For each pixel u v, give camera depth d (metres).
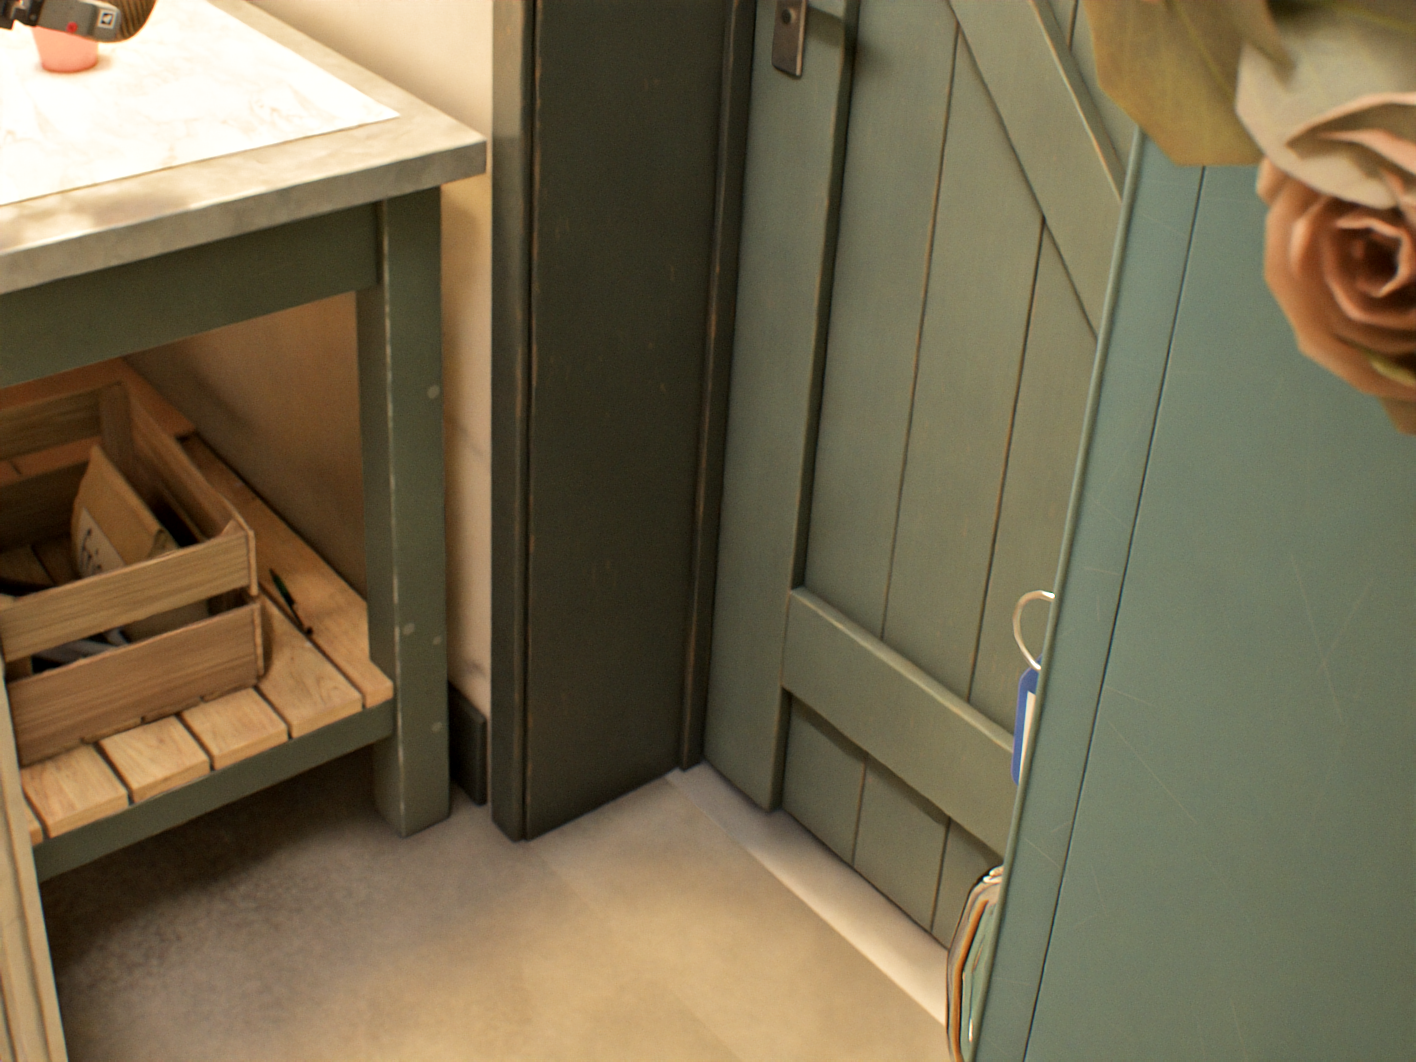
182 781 1.843
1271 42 0.202
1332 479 0.319
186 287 1.624
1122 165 1.476
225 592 1.897
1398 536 0.311
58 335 1.563
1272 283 0.206
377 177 1.643
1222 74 0.217
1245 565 0.340
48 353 1.564
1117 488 0.365
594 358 1.830
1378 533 0.314
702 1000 1.871
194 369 2.546
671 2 1.708
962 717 1.784
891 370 1.770
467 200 1.805
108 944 1.908
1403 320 0.196
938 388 1.722
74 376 2.425
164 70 1.831
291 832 2.070
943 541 1.771
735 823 2.106
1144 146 0.338
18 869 1.410
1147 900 0.383
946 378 1.709
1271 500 0.331
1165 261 0.341
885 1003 1.875
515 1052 1.803
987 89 1.574
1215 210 0.325
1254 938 0.361
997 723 1.774
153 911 1.953
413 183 1.670
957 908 1.899
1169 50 0.225
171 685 1.892
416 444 1.844
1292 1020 0.358
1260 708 0.345
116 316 1.591
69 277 1.548
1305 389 0.319
